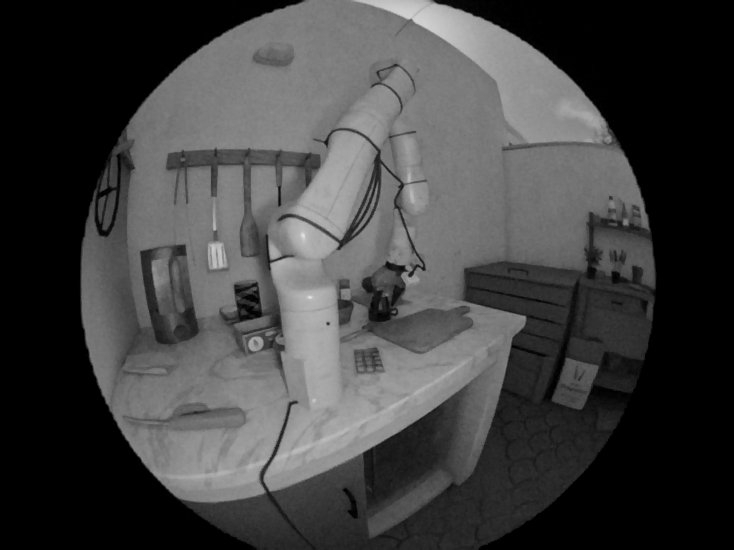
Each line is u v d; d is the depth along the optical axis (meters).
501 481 0.808
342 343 0.616
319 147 0.978
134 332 0.567
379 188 0.385
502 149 1.999
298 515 0.331
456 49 1.457
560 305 1.223
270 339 0.577
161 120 0.543
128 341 0.492
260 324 0.652
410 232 0.608
